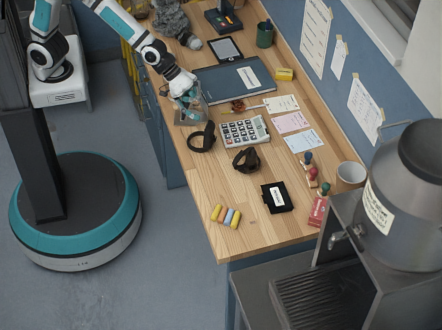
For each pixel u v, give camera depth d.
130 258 2.804
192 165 2.135
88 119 3.416
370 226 1.367
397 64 1.696
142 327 2.574
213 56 2.549
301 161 2.136
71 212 2.652
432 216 1.226
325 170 2.130
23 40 2.273
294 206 2.020
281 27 2.543
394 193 1.255
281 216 1.992
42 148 2.289
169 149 2.858
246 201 2.031
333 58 2.117
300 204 2.027
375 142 1.955
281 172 2.120
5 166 3.169
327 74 2.199
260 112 2.324
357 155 2.097
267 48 2.589
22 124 2.174
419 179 1.224
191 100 1.973
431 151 1.225
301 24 2.327
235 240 1.925
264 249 1.923
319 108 2.299
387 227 1.310
